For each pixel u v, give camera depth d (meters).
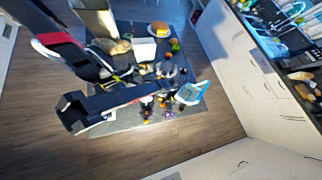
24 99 1.098
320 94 1.030
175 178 1.034
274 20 1.314
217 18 1.625
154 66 0.664
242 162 1.038
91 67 0.191
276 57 1.118
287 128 1.085
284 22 1.233
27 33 1.374
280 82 1.056
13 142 0.956
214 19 1.686
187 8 2.652
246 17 1.349
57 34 0.171
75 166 1.000
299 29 1.130
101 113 0.139
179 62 0.732
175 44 0.767
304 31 1.119
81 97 0.130
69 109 0.153
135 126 0.499
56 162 0.977
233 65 1.537
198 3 2.082
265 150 1.165
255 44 1.197
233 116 1.707
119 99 0.164
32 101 1.109
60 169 0.966
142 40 0.464
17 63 1.210
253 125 1.443
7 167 0.890
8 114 1.021
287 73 1.048
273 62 1.063
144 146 1.213
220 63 1.771
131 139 1.207
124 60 0.624
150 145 1.233
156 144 1.254
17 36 1.327
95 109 0.135
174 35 0.830
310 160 0.927
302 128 0.975
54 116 1.107
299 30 1.130
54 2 1.676
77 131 0.133
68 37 0.179
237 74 1.506
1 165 0.886
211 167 1.039
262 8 1.402
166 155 1.236
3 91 1.080
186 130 1.415
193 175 0.974
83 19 0.457
